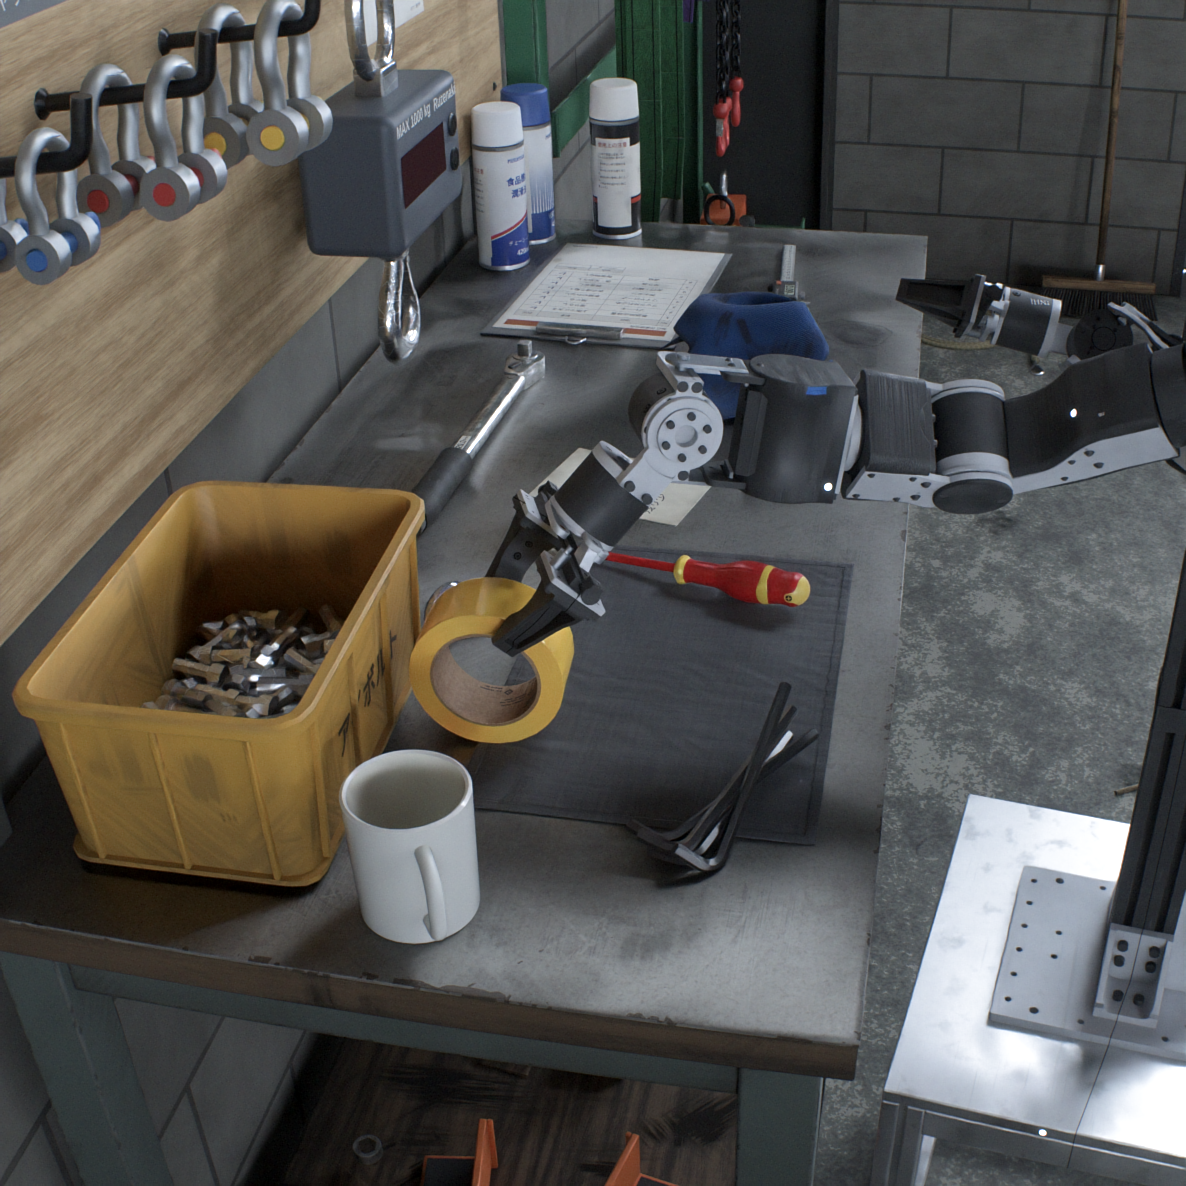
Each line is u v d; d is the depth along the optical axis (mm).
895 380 1071
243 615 1222
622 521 1070
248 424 1515
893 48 4075
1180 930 1390
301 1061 1793
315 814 1001
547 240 2103
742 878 1015
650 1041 923
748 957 953
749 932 971
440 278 1997
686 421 1035
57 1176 1233
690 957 954
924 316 4156
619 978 941
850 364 1722
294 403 1625
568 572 1043
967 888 1579
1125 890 1390
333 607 1239
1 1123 1144
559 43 2604
